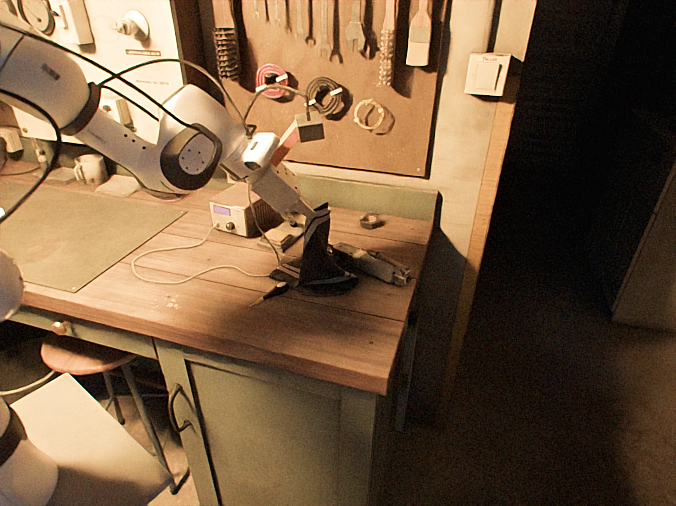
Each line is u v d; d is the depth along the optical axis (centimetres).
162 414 175.8
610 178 261.8
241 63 120.2
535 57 384.9
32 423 73.6
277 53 115.8
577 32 368.2
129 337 97.3
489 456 161.6
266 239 102.3
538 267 270.9
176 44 110.0
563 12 364.0
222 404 100.7
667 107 324.1
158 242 114.4
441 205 124.7
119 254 108.6
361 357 79.8
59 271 101.9
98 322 93.8
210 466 115.9
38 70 58.3
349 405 86.0
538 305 238.6
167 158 69.8
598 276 256.5
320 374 80.3
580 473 156.4
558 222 323.0
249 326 86.7
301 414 93.5
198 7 117.4
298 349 81.4
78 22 111.2
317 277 95.2
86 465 67.3
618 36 364.5
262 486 113.9
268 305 92.4
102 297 94.2
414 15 101.7
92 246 111.7
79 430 72.6
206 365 95.1
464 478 154.3
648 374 196.8
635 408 180.8
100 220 123.9
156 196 81.8
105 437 71.5
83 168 142.8
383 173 125.2
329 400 88.3
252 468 110.9
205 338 85.3
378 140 119.2
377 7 103.3
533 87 396.9
